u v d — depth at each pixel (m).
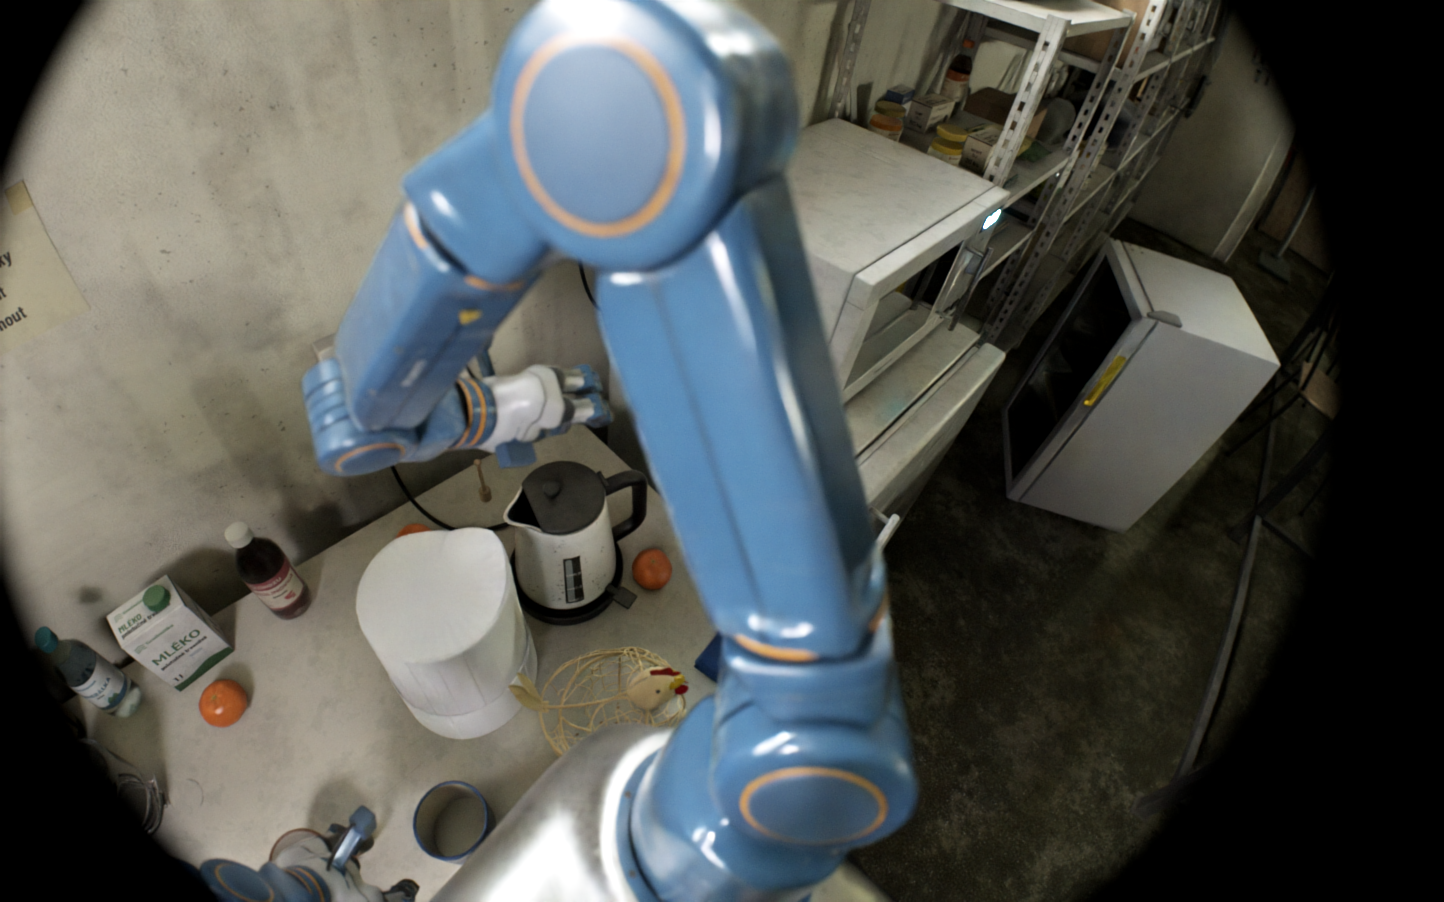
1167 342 1.506
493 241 0.246
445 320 0.297
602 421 0.566
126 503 0.720
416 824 0.612
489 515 1.016
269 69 0.586
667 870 0.347
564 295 1.116
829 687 0.265
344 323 0.345
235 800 0.663
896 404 1.014
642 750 0.457
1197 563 1.912
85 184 0.514
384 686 0.798
